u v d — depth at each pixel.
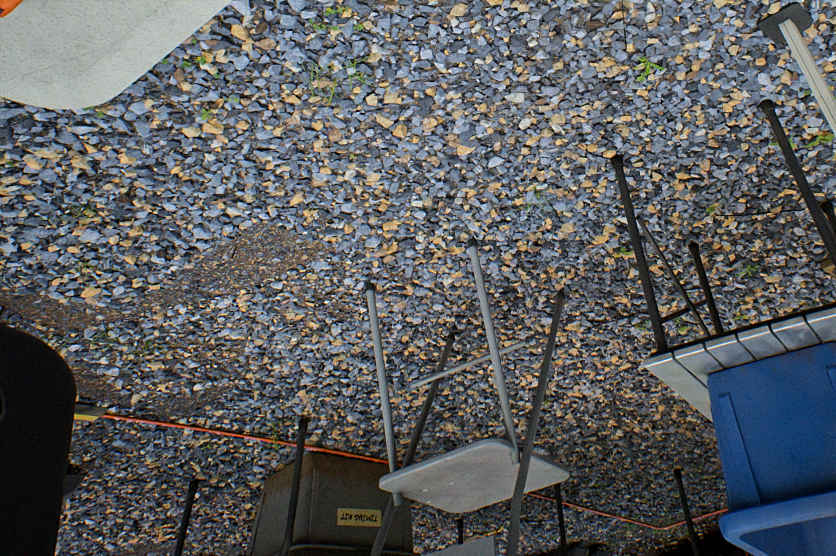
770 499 1.391
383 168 1.818
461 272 2.216
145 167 1.713
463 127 1.731
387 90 1.625
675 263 2.308
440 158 1.807
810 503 1.341
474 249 2.072
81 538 3.293
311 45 1.492
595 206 2.043
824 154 1.942
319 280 2.157
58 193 1.737
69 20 0.397
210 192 1.801
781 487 1.393
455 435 3.137
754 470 1.427
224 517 3.391
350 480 3.080
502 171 1.870
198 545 3.592
